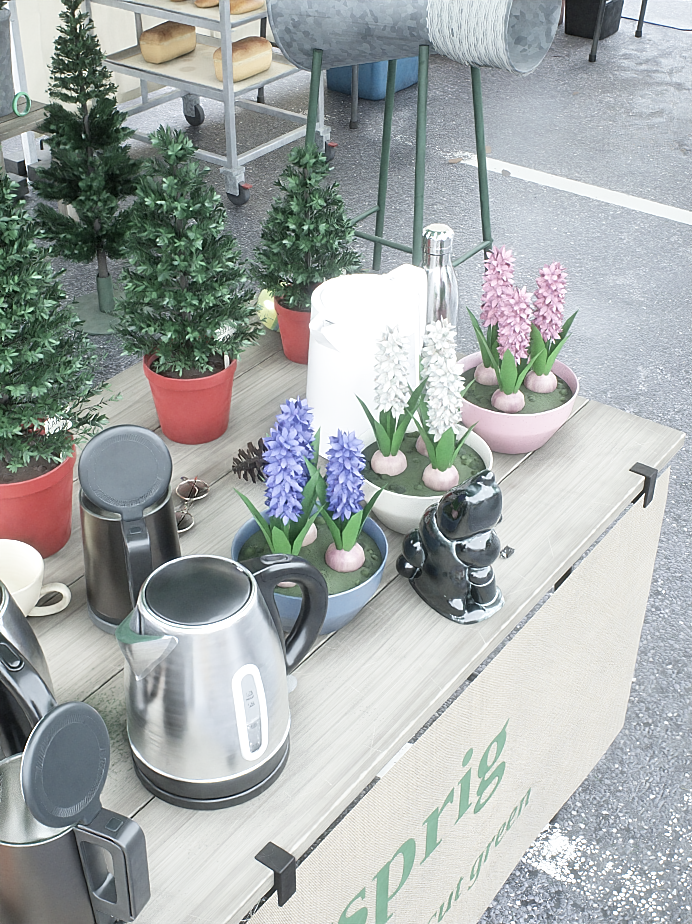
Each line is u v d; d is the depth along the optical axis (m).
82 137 3.313
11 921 1.043
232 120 4.064
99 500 1.301
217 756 1.177
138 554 1.297
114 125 3.222
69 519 1.542
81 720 0.986
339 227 1.844
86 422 1.454
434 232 1.767
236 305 1.672
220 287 1.585
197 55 4.434
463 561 1.400
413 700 1.341
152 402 1.823
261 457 1.631
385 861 1.369
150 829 1.201
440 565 1.423
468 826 1.556
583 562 1.580
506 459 1.710
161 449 1.303
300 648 1.287
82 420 1.443
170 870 1.163
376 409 1.519
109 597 1.391
